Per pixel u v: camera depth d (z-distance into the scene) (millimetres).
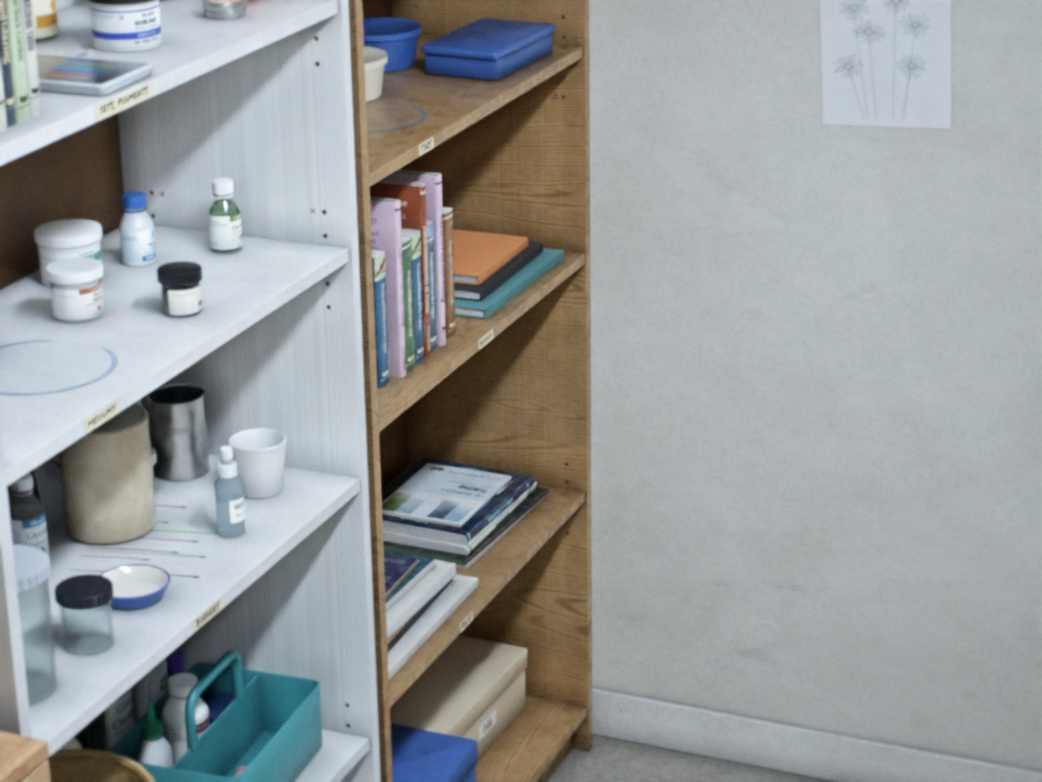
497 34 3517
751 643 3952
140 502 2885
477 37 3500
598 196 3782
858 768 3941
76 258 2731
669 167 3716
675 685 4040
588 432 3867
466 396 3929
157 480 3071
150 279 2849
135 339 2650
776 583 3894
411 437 4000
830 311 3691
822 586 3862
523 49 3493
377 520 3130
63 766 2885
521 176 3748
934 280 3605
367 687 3179
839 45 3537
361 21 2898
